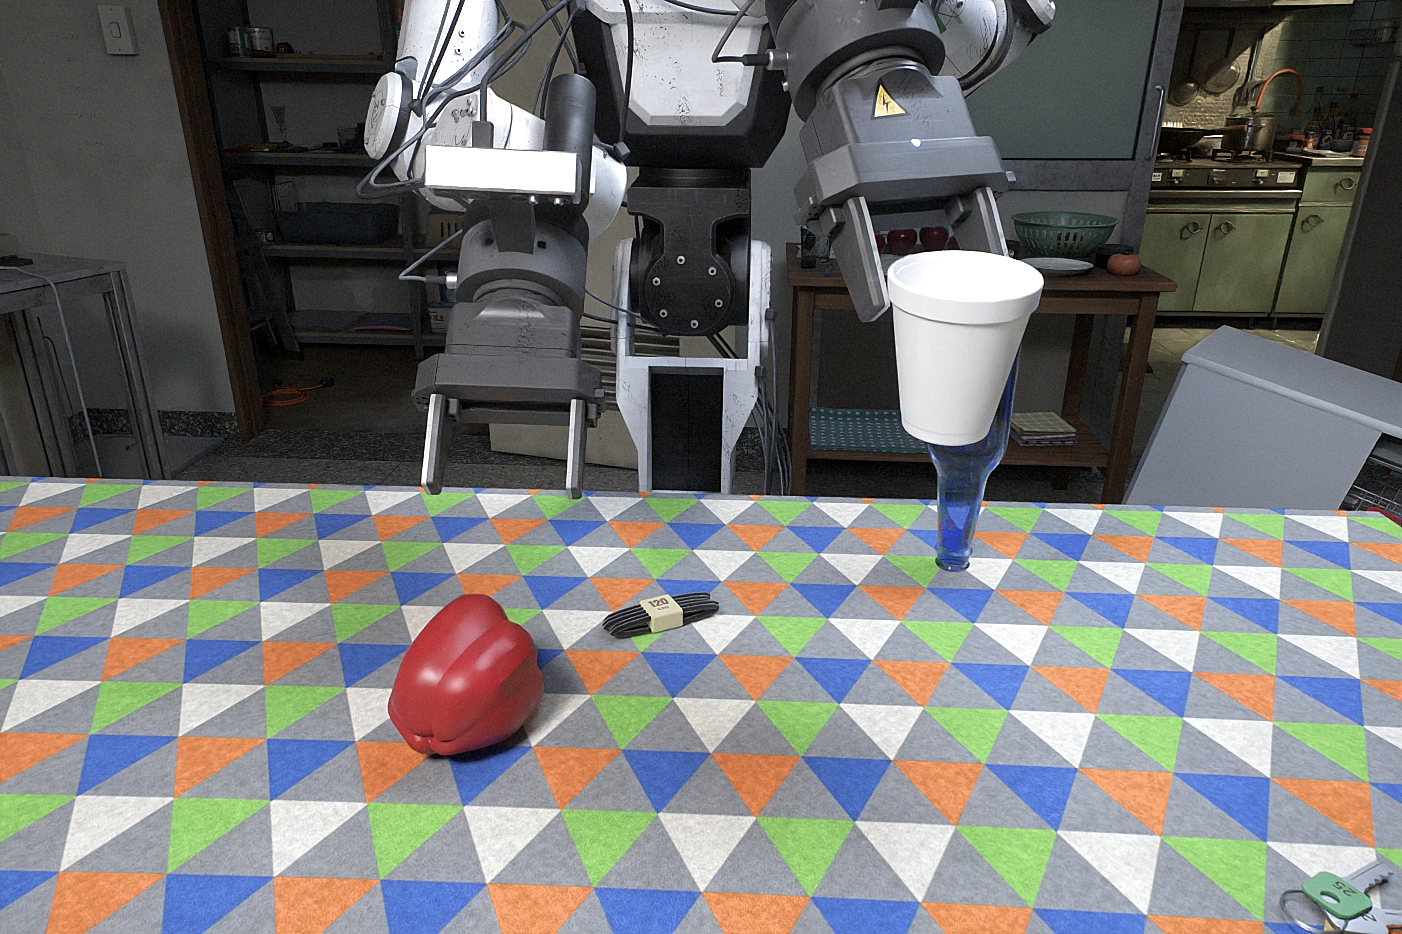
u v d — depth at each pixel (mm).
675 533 832
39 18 2915
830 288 2418
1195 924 458
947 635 685
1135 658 661
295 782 542
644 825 512
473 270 657
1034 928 454
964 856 494
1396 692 630
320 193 4509
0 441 1960
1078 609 720
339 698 613
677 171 1051
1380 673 650
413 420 3577
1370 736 588
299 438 3394
